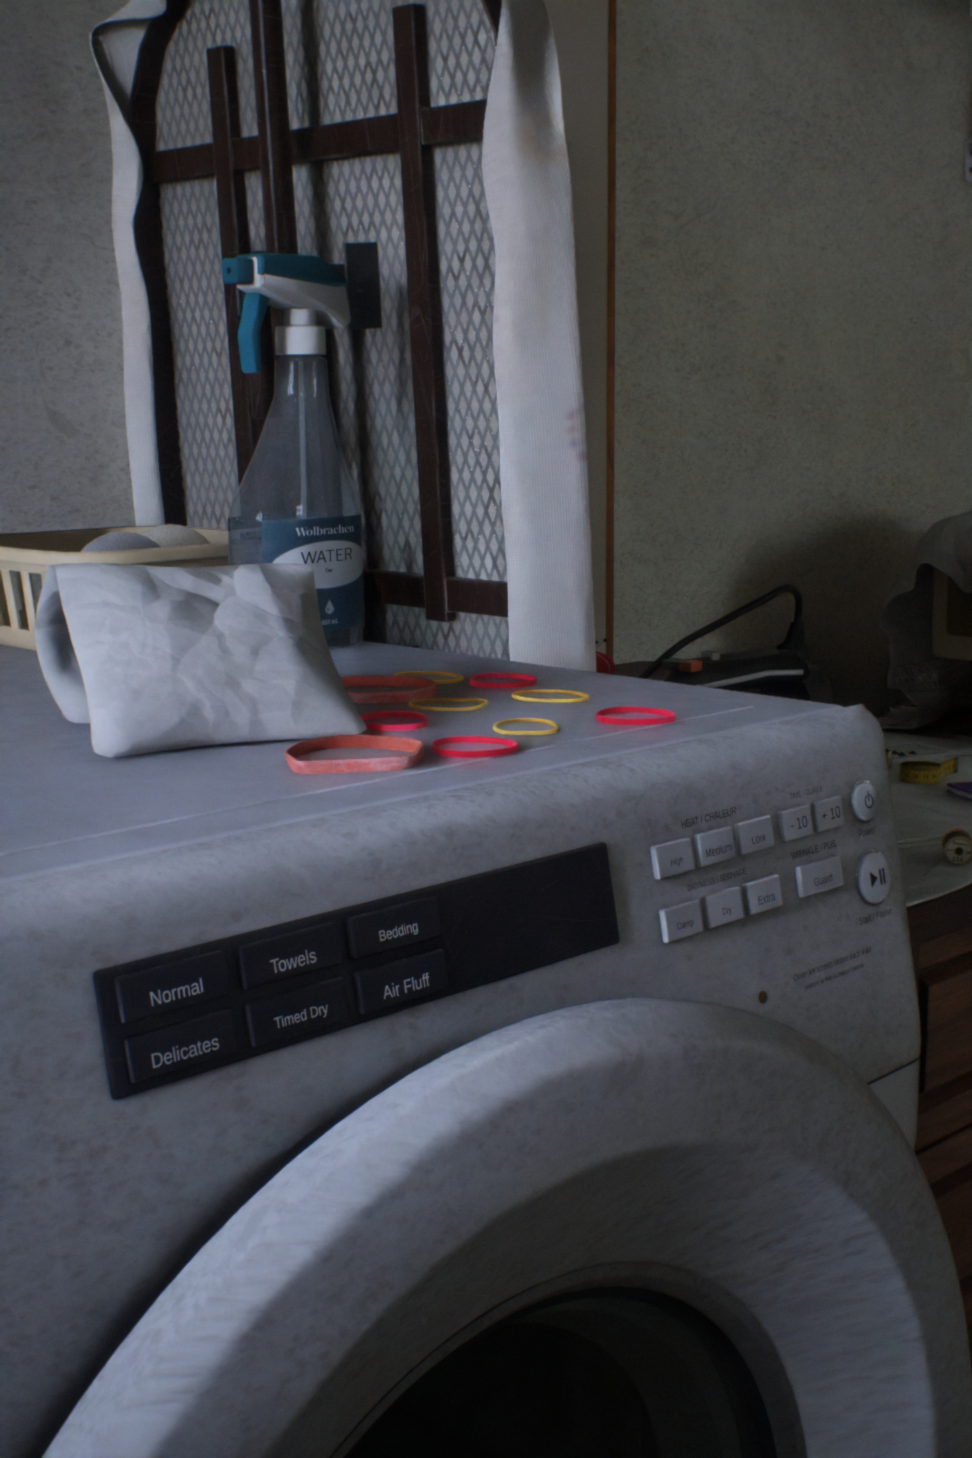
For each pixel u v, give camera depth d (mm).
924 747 2050
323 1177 681
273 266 1221
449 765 887
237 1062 711
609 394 2037
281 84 1318
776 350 2263
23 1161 649
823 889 970
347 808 802
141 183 1486
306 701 944
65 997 664
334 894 749
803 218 2269
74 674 982
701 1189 842
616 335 2060
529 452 1233
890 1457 988
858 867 997
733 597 2261
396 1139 699
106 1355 666
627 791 874
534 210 1208
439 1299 731
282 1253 663
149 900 691
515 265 1209
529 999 819
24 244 1543
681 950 892
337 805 806
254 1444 654
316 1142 702
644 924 874
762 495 2277
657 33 2049
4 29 1507
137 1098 681
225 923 712
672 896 890
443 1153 706
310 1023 730
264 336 1376
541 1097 742
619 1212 810
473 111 1240
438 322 1309
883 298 2406
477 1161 719
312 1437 694
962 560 2066
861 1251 929
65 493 1598
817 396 2332
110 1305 668
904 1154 942
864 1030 993
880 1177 926
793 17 2211
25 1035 652
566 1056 756
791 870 957
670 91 2075
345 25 1326
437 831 791
